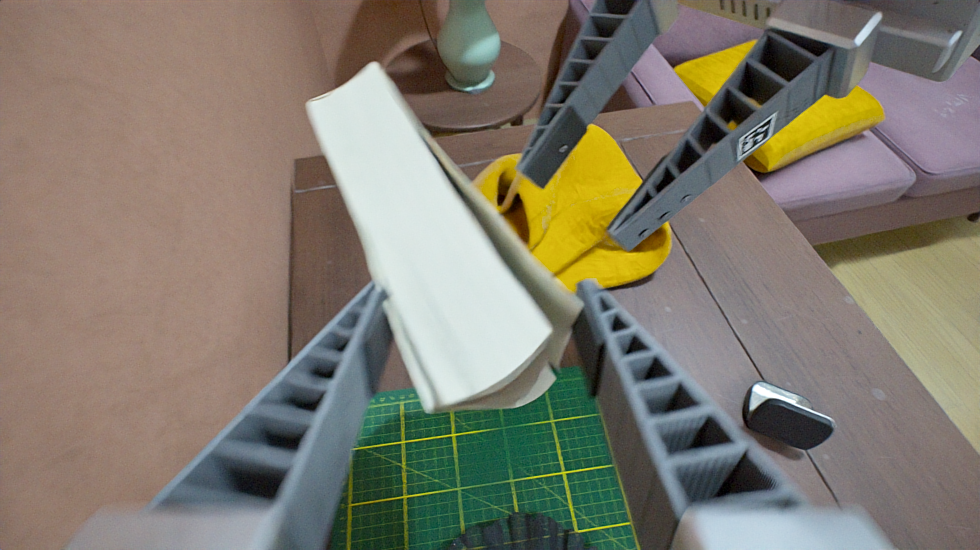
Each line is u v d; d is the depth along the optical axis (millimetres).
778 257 578
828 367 494
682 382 97
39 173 234
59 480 211
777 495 72
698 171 149
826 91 149
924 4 122
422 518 408
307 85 1024
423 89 1225
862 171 1149
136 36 352
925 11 124
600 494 419
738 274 563
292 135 792
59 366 223
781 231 603
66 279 238
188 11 457
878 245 1568
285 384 97
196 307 362
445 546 396
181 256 355
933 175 1175
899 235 1594
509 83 1241
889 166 1165
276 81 754
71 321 236
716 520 65
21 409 199
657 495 78
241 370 420
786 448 446
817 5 134
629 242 166
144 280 303
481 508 412
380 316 124
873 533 63
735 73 145
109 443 246
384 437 448
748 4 157
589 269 542
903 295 1453
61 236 240
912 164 1197
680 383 98
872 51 138
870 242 1576
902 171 1163
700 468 80
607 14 175
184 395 323
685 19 1255
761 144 156
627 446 94
